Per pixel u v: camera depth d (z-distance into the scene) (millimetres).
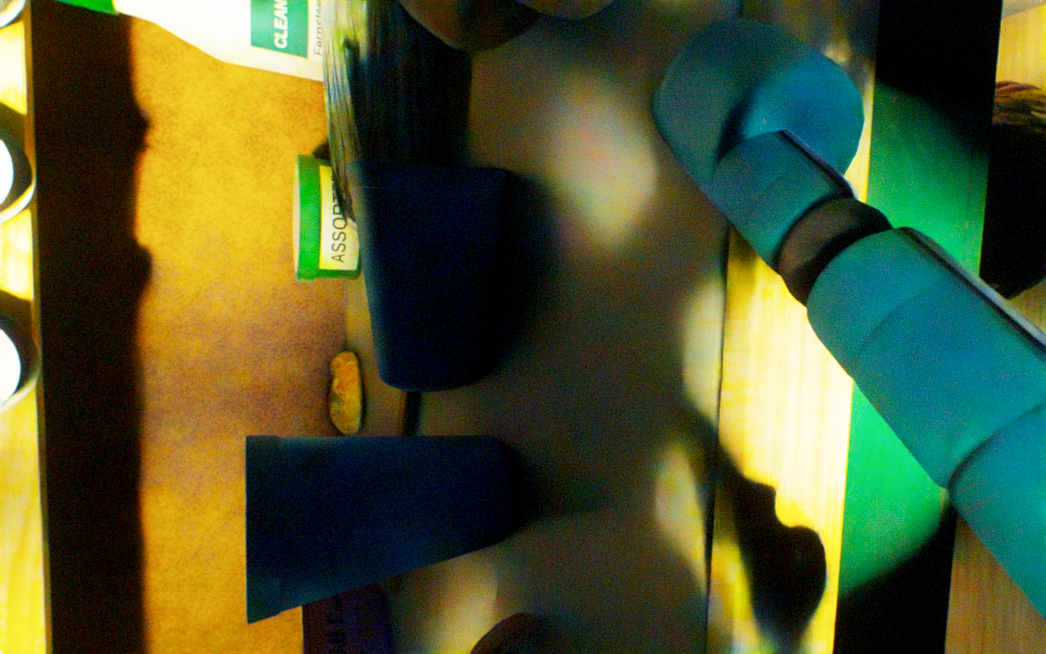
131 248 631
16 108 428
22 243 436
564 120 216
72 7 589
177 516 675
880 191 221
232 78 667
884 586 247
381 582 465
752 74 70
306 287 727
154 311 647
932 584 270
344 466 220
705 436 149
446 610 356
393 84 328
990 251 704
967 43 242
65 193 599
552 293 226
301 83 705
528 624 225
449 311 252
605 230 191
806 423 147
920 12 222
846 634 235
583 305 204
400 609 471
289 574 198
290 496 205
